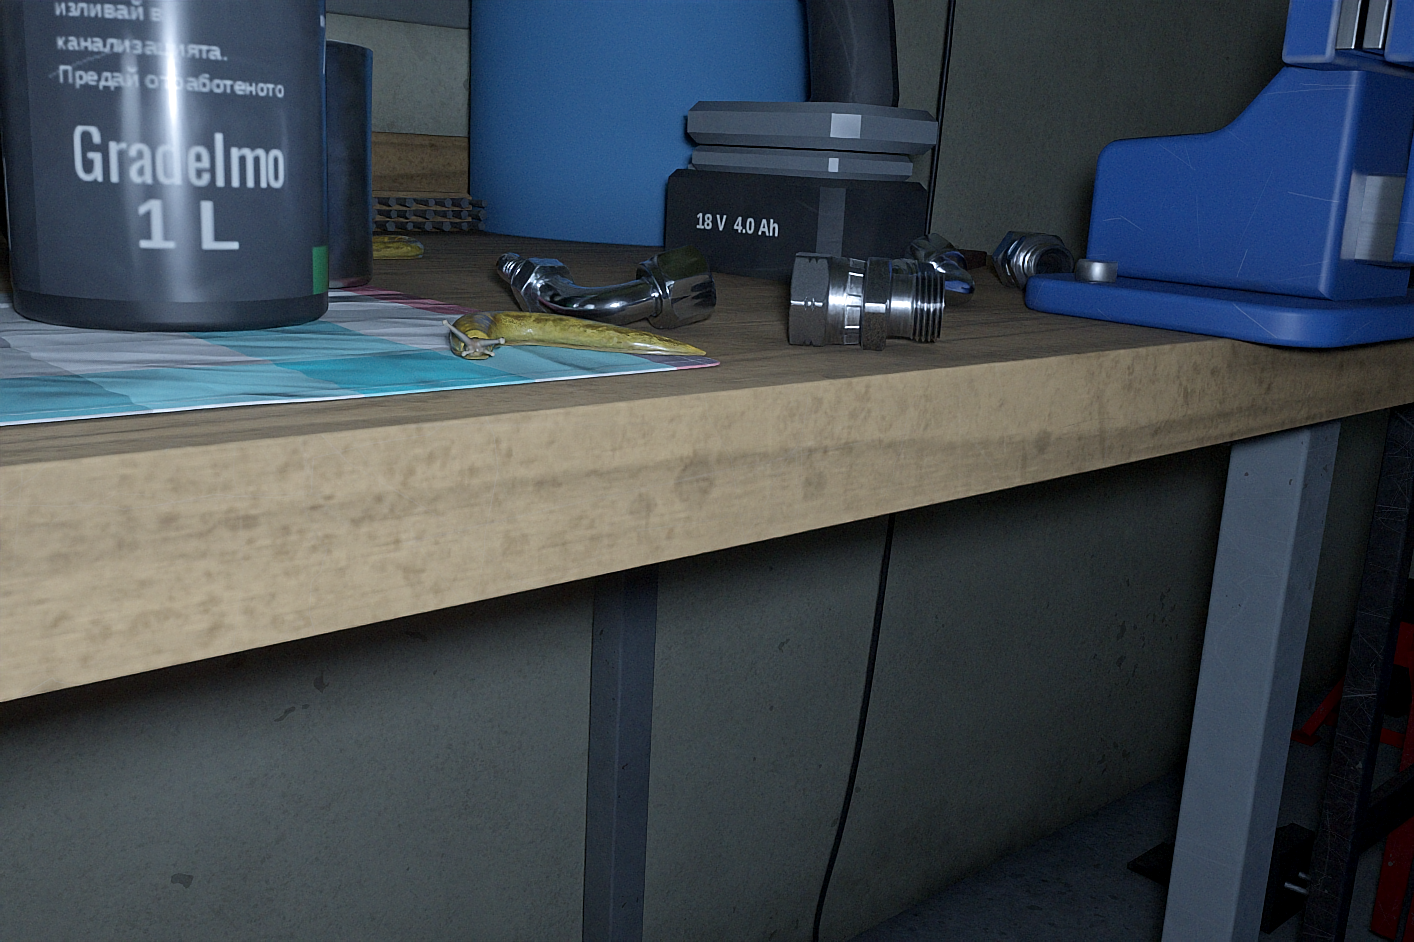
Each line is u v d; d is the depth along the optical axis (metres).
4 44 0.340
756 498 0.332
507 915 1.233
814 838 1.526
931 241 0.563
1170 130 1.737
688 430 0.312
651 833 1.341
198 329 0.350
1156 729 2.059
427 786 1.141
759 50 0.805
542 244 0.773
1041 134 1.548
